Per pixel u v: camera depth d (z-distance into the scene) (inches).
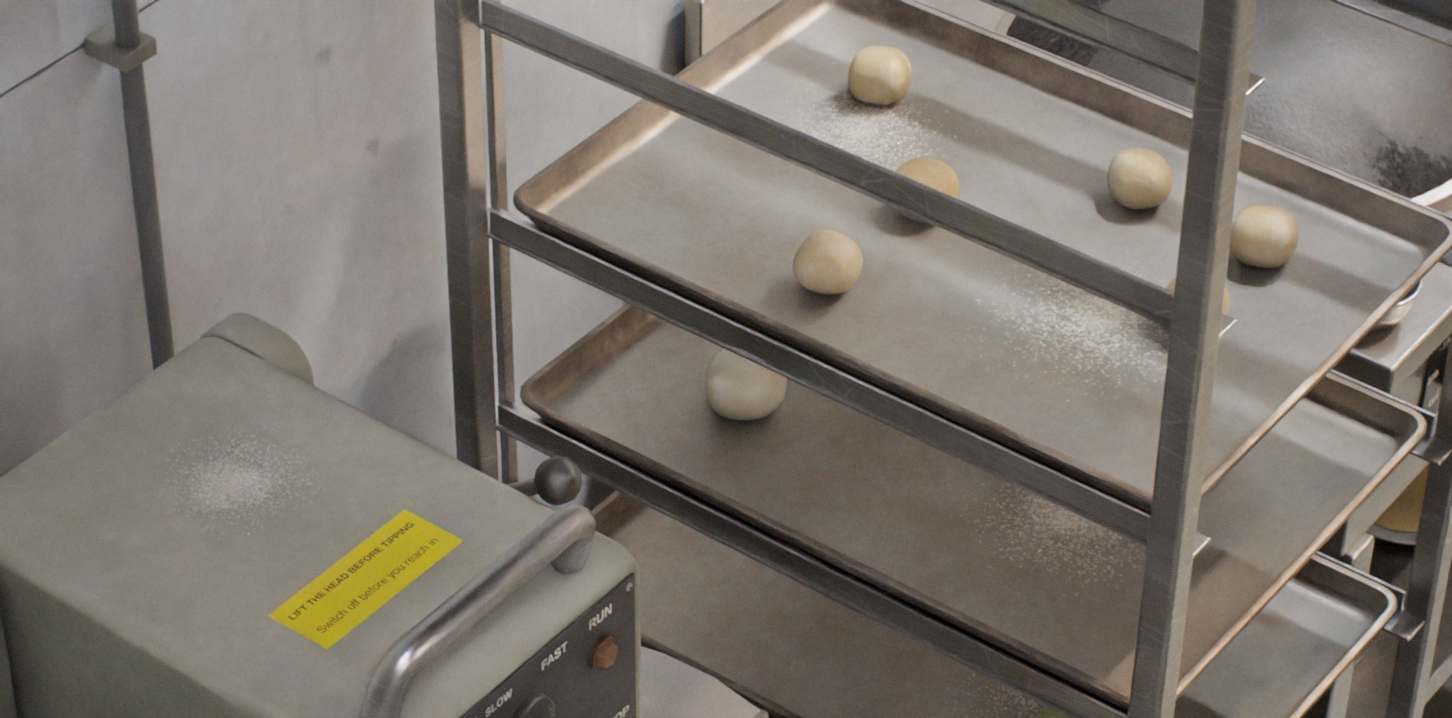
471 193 100.95
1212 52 81.04
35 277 100.49
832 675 108.68
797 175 104.76
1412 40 120.62
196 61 102.70
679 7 123.17
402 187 113.73
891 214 103.22
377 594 87.05
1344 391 107.22
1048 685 97.17
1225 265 85.14
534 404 106.14
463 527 89.12
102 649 87.12
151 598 86.89
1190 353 86.24
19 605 88.69
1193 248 84.46
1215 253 84.33
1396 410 106.32
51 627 88.21
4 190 97.93
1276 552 102.39
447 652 85.45
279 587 87.26
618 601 88.32
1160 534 90.06
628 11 120.61
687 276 100.77
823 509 103.82
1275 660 109.28
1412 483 137.49
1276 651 109.61
